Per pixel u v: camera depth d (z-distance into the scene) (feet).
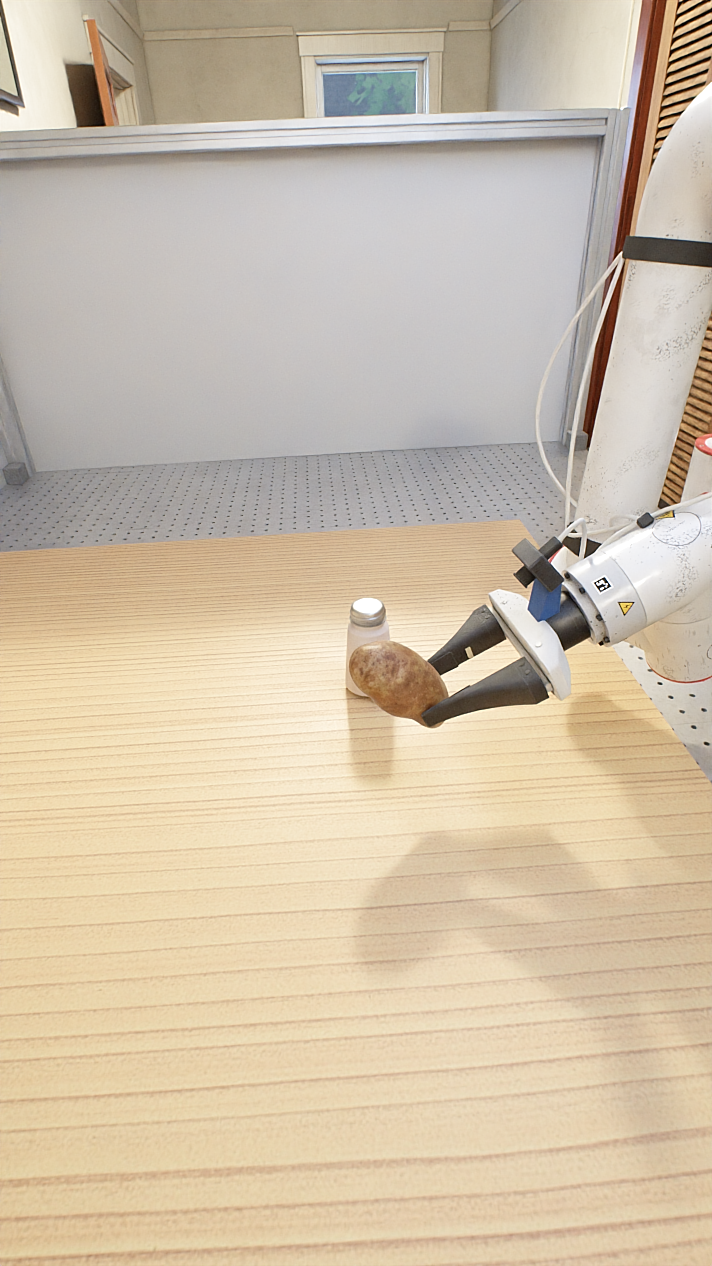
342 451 4.921
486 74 16.085
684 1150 1.213
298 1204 1.168
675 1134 1.235
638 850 1.791
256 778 2.079
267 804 1.984
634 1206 1.146
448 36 15.636
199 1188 1.193
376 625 2.254
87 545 3.671
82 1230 1.146
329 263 4.238
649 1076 1.321
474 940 1.587
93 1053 1.398
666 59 6.102
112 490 4.428
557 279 4.383
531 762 2.094
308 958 1.564
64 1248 1.126
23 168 3.849
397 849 1.825
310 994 1.491
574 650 2.615
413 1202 1.164
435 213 4.127
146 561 3.458
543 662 1.705
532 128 3.814
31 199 3.935
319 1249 1.114
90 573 3.362
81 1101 1.320
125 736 2.274
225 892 1.728
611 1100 1.288
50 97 9.142
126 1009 1.476
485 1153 1.222
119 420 4.682
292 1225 1.143
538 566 1.688
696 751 2.112
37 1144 1.259
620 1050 1.365
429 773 2.070
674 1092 1.295
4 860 1.841
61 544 3.697
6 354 4.392
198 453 4.852
